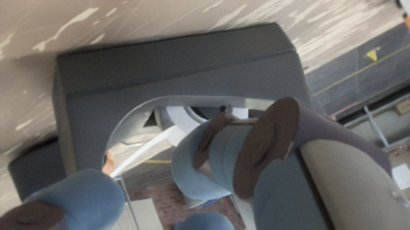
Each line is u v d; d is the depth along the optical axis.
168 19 0.197
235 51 0.225
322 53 0.356
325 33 0.311
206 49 0.218
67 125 0.178
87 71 0.185
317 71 3.419
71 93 0.177
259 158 0.055
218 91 0.210
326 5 0.262
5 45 0.163
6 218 0.095
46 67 0.191
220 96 0.210
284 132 0.053
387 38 3.371
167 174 5.007
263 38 0.239
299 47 0.316
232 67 0.218
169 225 5.226
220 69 0.214
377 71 4.507
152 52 0.204
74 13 0.163
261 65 0.228
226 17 0.220
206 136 0.092
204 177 0.094
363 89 5.224
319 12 0.268
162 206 5.310
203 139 0.092
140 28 0.194
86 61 0.188
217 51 0.220
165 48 0.209
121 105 0.184
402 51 4.082
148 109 0.202
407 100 6.669
